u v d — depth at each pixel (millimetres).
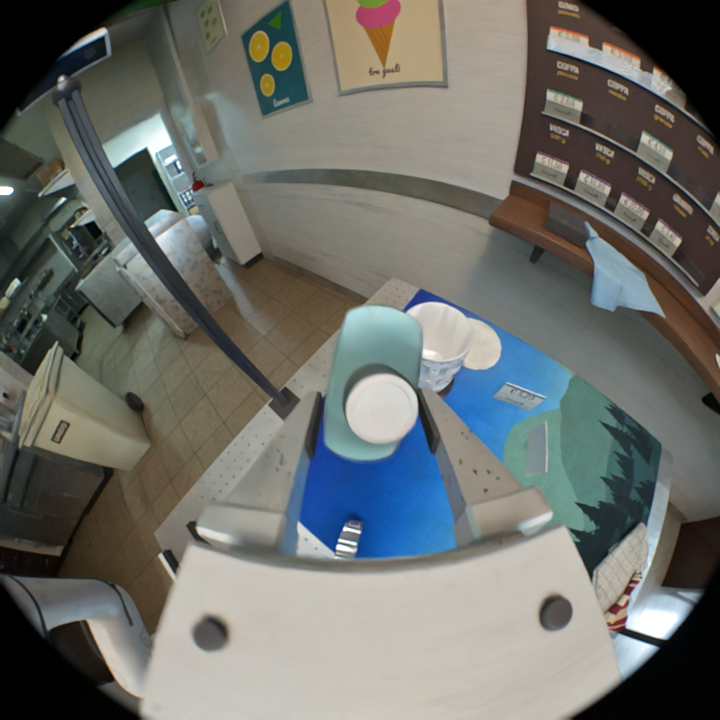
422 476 377
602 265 298
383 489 373
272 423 467
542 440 317
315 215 1230
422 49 255
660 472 209
